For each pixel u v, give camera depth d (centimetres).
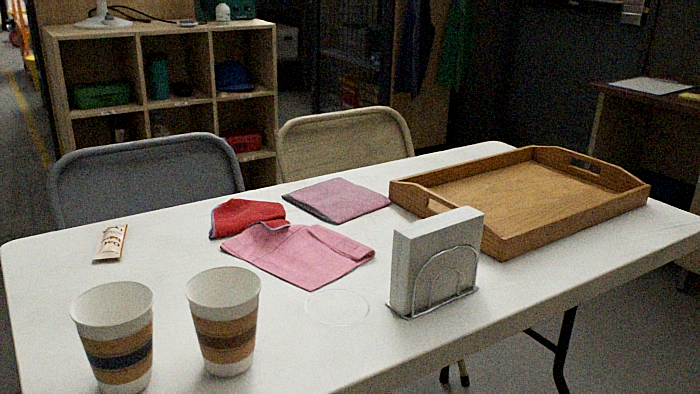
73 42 222.2
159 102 222.0
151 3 233.8
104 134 240.9
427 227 79.4
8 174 321.6
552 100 321.0
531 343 194.1
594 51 292.9
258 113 262.5
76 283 87.2
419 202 110.9
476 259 85.7
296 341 75.8
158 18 237.3
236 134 253.4
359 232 105.4
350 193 118.2
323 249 98.1
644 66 265.3
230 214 109.1
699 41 243.3
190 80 249.7
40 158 346.5
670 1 250.2
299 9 531.3
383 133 173.3
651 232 108.4
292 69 566.8
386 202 116.4
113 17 209.2
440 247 80.5
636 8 264.6
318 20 392.6
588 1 283.4
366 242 101.9
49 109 228.4
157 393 66.3
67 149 219.2
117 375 63.5
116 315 68.5
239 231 102.8
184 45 246.1
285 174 152.3
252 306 66.4
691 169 250.7
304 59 511.7
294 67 562.3
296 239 99.3
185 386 67.5
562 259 98.0
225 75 240.9
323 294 86.3
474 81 360.9
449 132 383.2
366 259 95.6
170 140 138.4
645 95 216.3
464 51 328.4
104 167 133.5
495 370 181.1
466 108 371.8
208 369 69.7
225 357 67.4
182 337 75.9
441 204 115.7
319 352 73.9
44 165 335.8
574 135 313.3
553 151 136.1
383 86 342.1
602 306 215.5
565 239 104.9
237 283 71.8
